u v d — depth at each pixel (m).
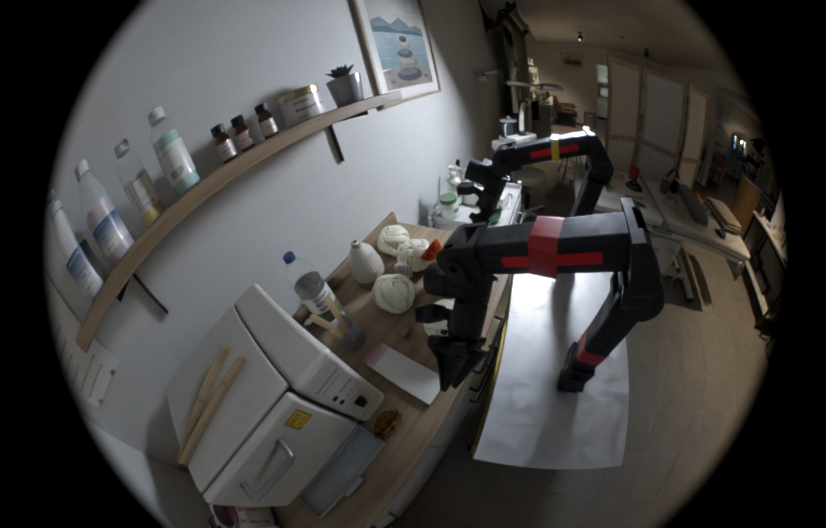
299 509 0.237
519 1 1.397
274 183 0.509
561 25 2.045
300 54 0.426
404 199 1.024
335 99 0.495
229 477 0.130
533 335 0.527
